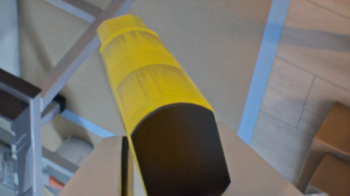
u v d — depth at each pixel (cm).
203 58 194.1
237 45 185.5
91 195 22.1
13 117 151.3
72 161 237.6
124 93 22.6
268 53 181.9
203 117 19.8
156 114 19.6
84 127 239.6
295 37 174.9
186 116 19.7
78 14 172.0
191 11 186.4
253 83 190.4
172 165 20.0
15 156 157.4
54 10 212.6
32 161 167.4
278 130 196.2
